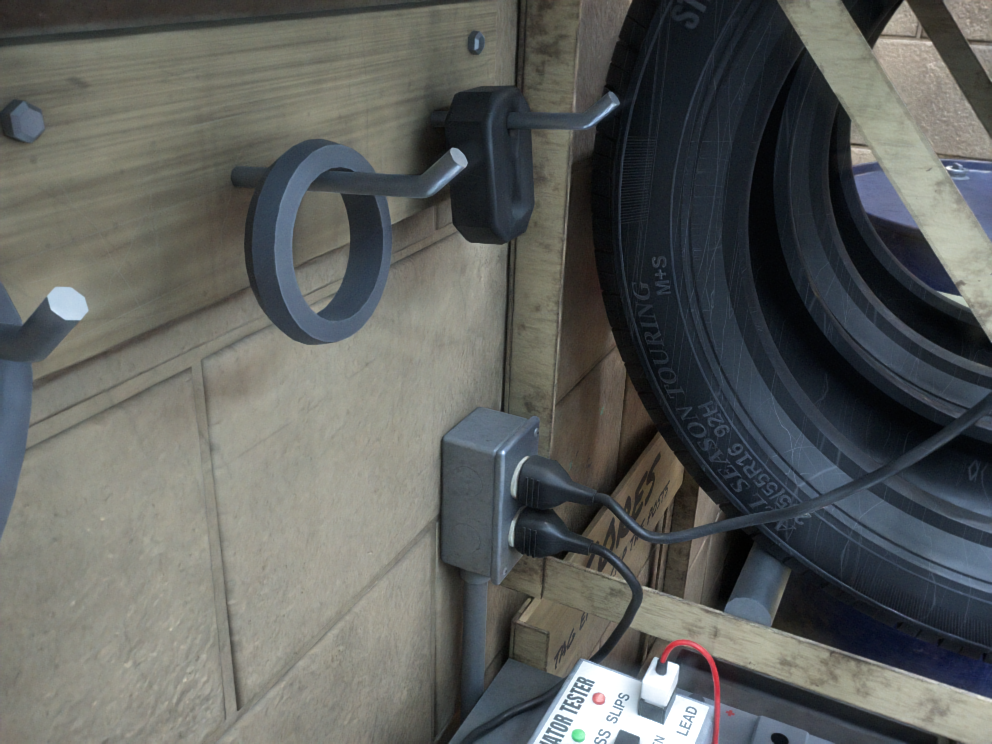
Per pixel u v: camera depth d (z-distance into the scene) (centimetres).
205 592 43.9
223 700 47.2
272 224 32.2
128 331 33.2
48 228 29.4
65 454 34.8
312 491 50.2
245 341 42.8
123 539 38.4
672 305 65.3
